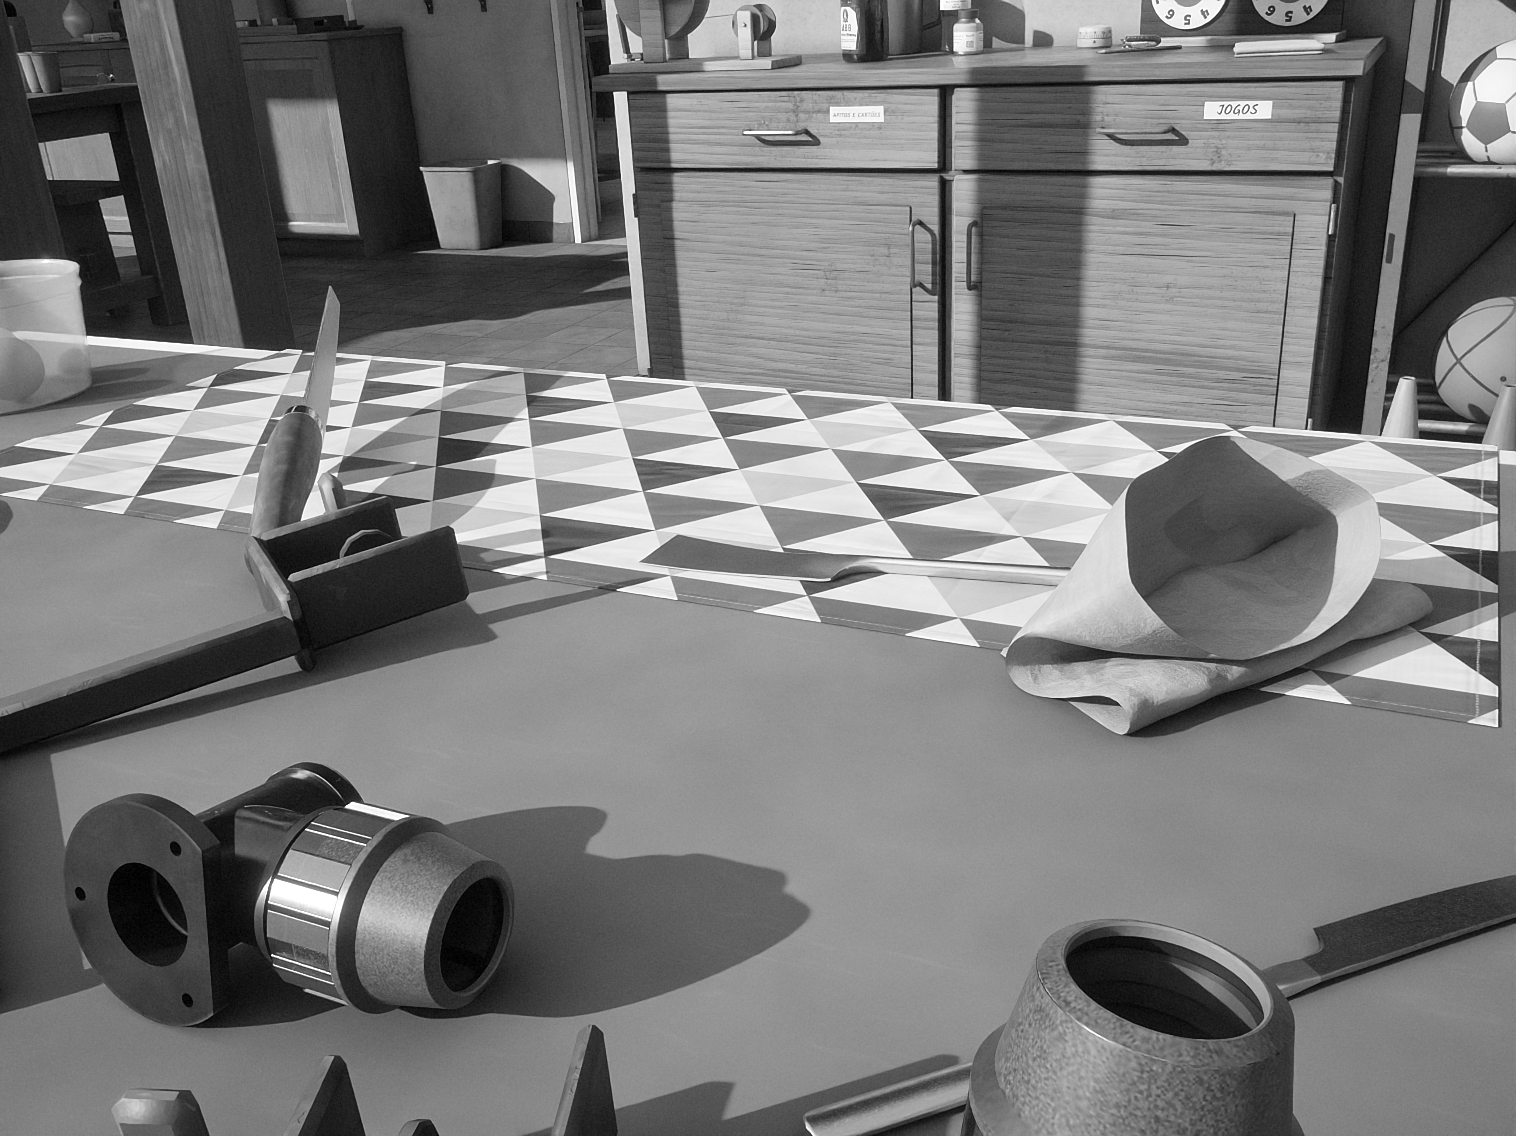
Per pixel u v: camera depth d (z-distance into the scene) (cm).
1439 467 64.0
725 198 287.0
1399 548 55.9
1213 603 48.7
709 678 49.1
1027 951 34.7
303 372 91.7
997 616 52.2
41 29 652.7
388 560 52.3
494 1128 30.3
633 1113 30.5
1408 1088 29.9
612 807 41.8
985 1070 20.1
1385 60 273.0
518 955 35.7
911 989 33.7
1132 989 20.9
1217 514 51.0
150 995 33.9
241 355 97.4
